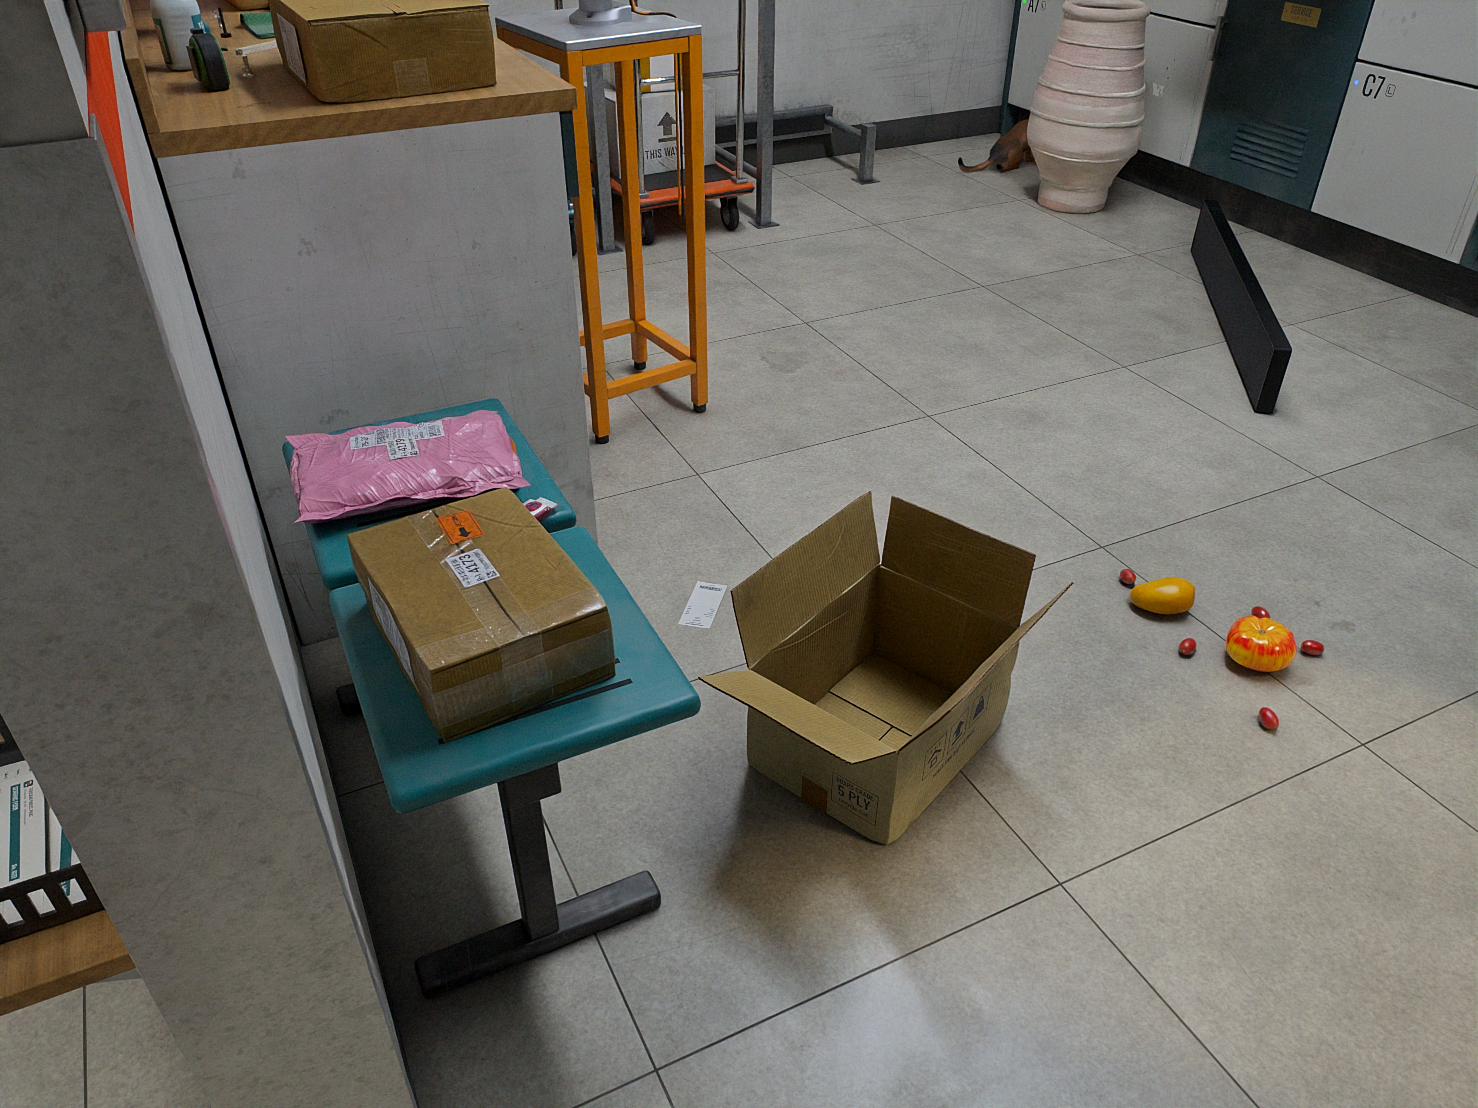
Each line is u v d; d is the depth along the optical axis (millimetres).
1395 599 2028
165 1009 826
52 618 631
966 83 4442
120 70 1210
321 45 1488
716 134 4032
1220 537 2191
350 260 1606
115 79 1010
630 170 2504
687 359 2539
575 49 2009
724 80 3984
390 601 1141
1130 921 1459
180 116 1483
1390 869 1529
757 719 1612
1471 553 2148
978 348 2905
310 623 1895
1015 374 2780
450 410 1690
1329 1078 1284
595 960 1409
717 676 1491
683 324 3026
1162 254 3473
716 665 1874
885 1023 1339
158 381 589
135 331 571
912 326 3019
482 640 1093
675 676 1195
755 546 2162
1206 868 1530
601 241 3463
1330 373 2789
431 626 1109
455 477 1458
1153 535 2196
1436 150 2987
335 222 1569
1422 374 2786
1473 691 1826
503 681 1107
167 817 737
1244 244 3548
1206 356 2868
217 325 1571
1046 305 3139
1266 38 3356
